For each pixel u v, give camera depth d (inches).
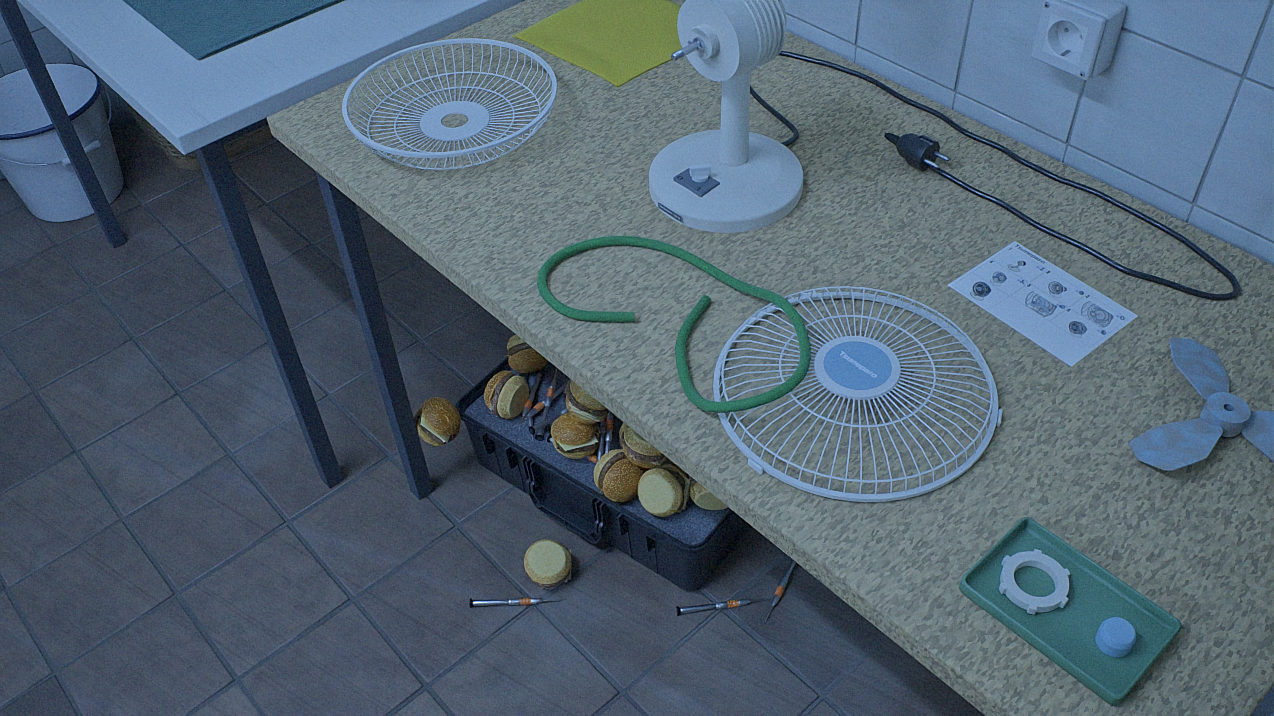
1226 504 35.22
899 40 52.44
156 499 74.48
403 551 70.77
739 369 40.22
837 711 62.13
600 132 51.20
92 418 79.84
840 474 36.67
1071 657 31.53
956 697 62.35
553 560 67.10
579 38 57.28
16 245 94.55
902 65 53.10
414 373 81.97
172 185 99.82
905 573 33.88
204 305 88.12
